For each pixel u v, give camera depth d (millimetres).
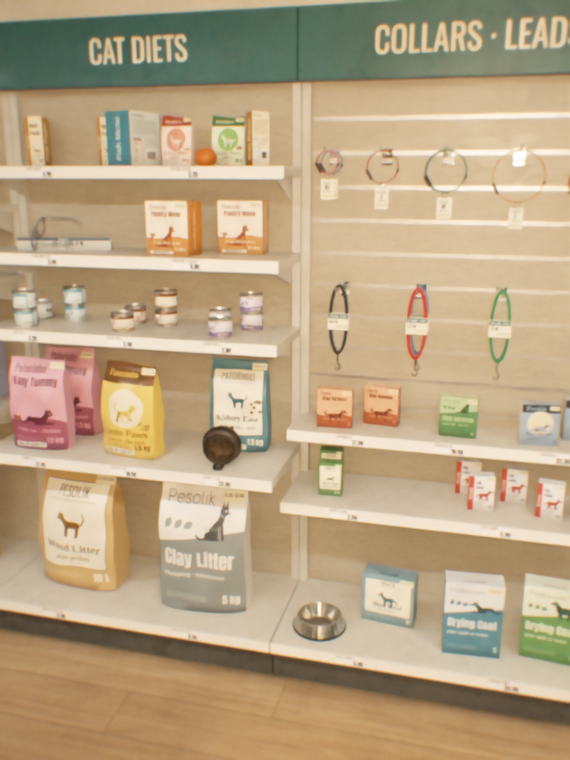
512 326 2256
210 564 2395
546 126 2091
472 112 2130
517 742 2079
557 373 2258
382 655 2231
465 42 2018
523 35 1978
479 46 2011
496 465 2380
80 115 2428
